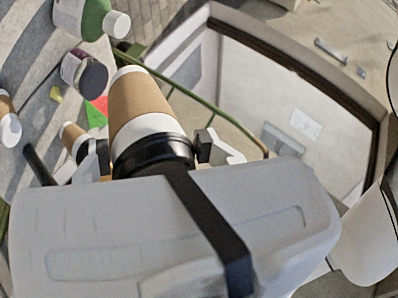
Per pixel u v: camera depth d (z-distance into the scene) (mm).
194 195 124
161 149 160
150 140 160
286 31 2093
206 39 2712
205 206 117
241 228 123
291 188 144
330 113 2564
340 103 2046
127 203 121
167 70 2337
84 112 560
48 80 420
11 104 300
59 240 98
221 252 93
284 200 137
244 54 2913
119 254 103
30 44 339
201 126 1610
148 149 158
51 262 90
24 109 389
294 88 2734
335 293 1056
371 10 2623
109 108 200
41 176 389
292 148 3266
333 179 3211
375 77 1856
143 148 159
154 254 106
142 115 175
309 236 108
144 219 116
